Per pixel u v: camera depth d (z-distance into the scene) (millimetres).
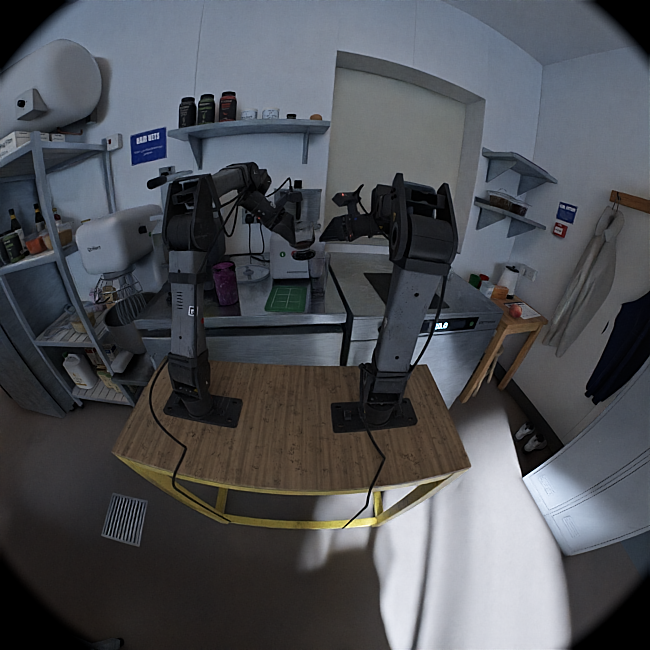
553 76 623
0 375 555
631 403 414
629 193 502
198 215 320
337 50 689
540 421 1202
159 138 778
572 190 867
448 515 837
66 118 394
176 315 367
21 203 514
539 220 1200
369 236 597
